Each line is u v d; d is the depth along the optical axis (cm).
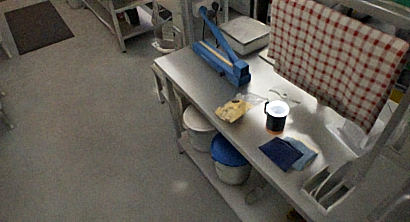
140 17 358.2
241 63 141.1
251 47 164.0
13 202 209.1
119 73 312.3
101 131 254.0
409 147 115.7
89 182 217.8
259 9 351.9
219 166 175.3
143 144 241.2
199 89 147.6
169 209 199.3
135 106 274.3
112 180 218.1
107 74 312.3
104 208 202.3
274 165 113.2
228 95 143.3
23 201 209.3
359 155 113.2
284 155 113.1
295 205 102.7
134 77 305.9
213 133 190.0
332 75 92.7
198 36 178.0
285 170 109.9
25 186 218.2
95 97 286.5
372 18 96.1
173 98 188.7
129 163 228.3
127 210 200.4
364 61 79.2
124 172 222.6
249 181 188.6
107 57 335.5
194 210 197.9
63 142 247.3
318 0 269.0
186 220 193.2
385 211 96.6
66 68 324.4
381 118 127.4
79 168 227.4
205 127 187.2
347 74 87.0
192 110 198.8
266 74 153.4
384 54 73.7
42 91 297.7
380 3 71.5
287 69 107.6
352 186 105.0
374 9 71.4
